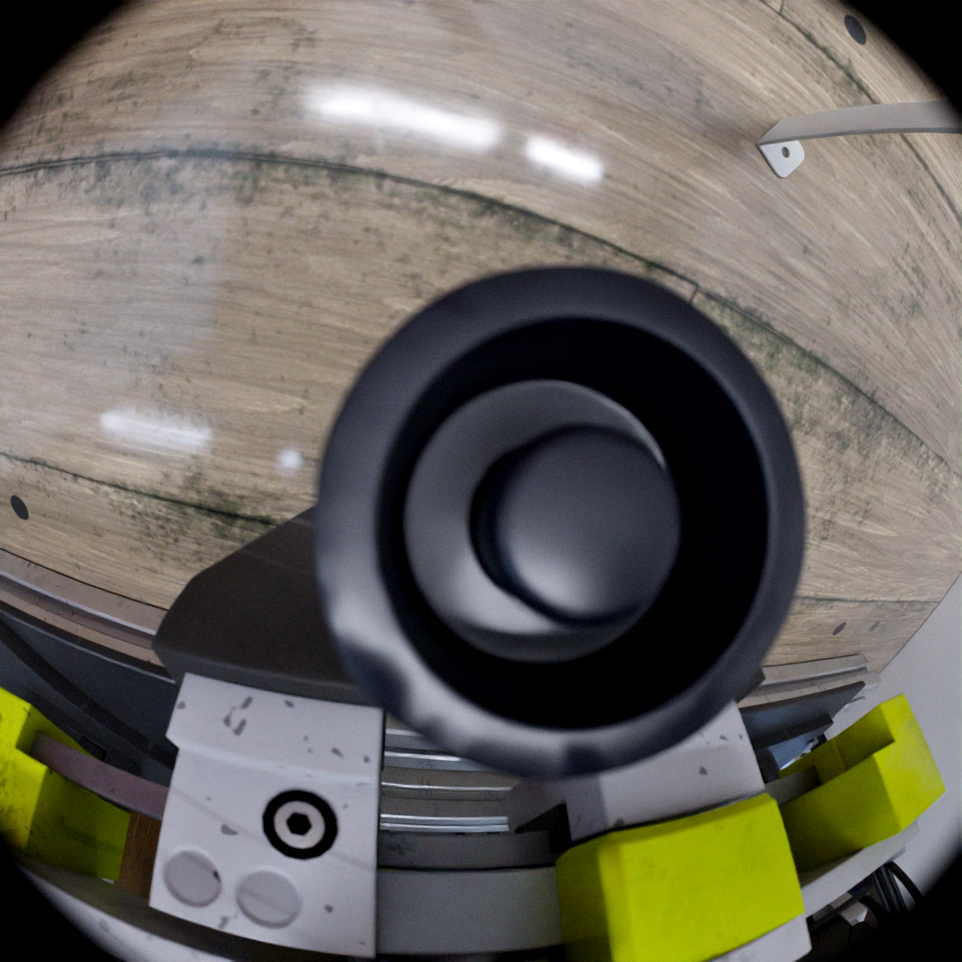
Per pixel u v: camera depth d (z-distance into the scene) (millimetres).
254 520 148
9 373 99
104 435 122
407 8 69
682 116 91
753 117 89
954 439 172
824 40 66
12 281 83
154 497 138
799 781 54
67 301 94
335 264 108
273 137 85
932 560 242
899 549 217
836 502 180
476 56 80
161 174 83
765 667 253
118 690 130
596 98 89
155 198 86
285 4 61
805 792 52
